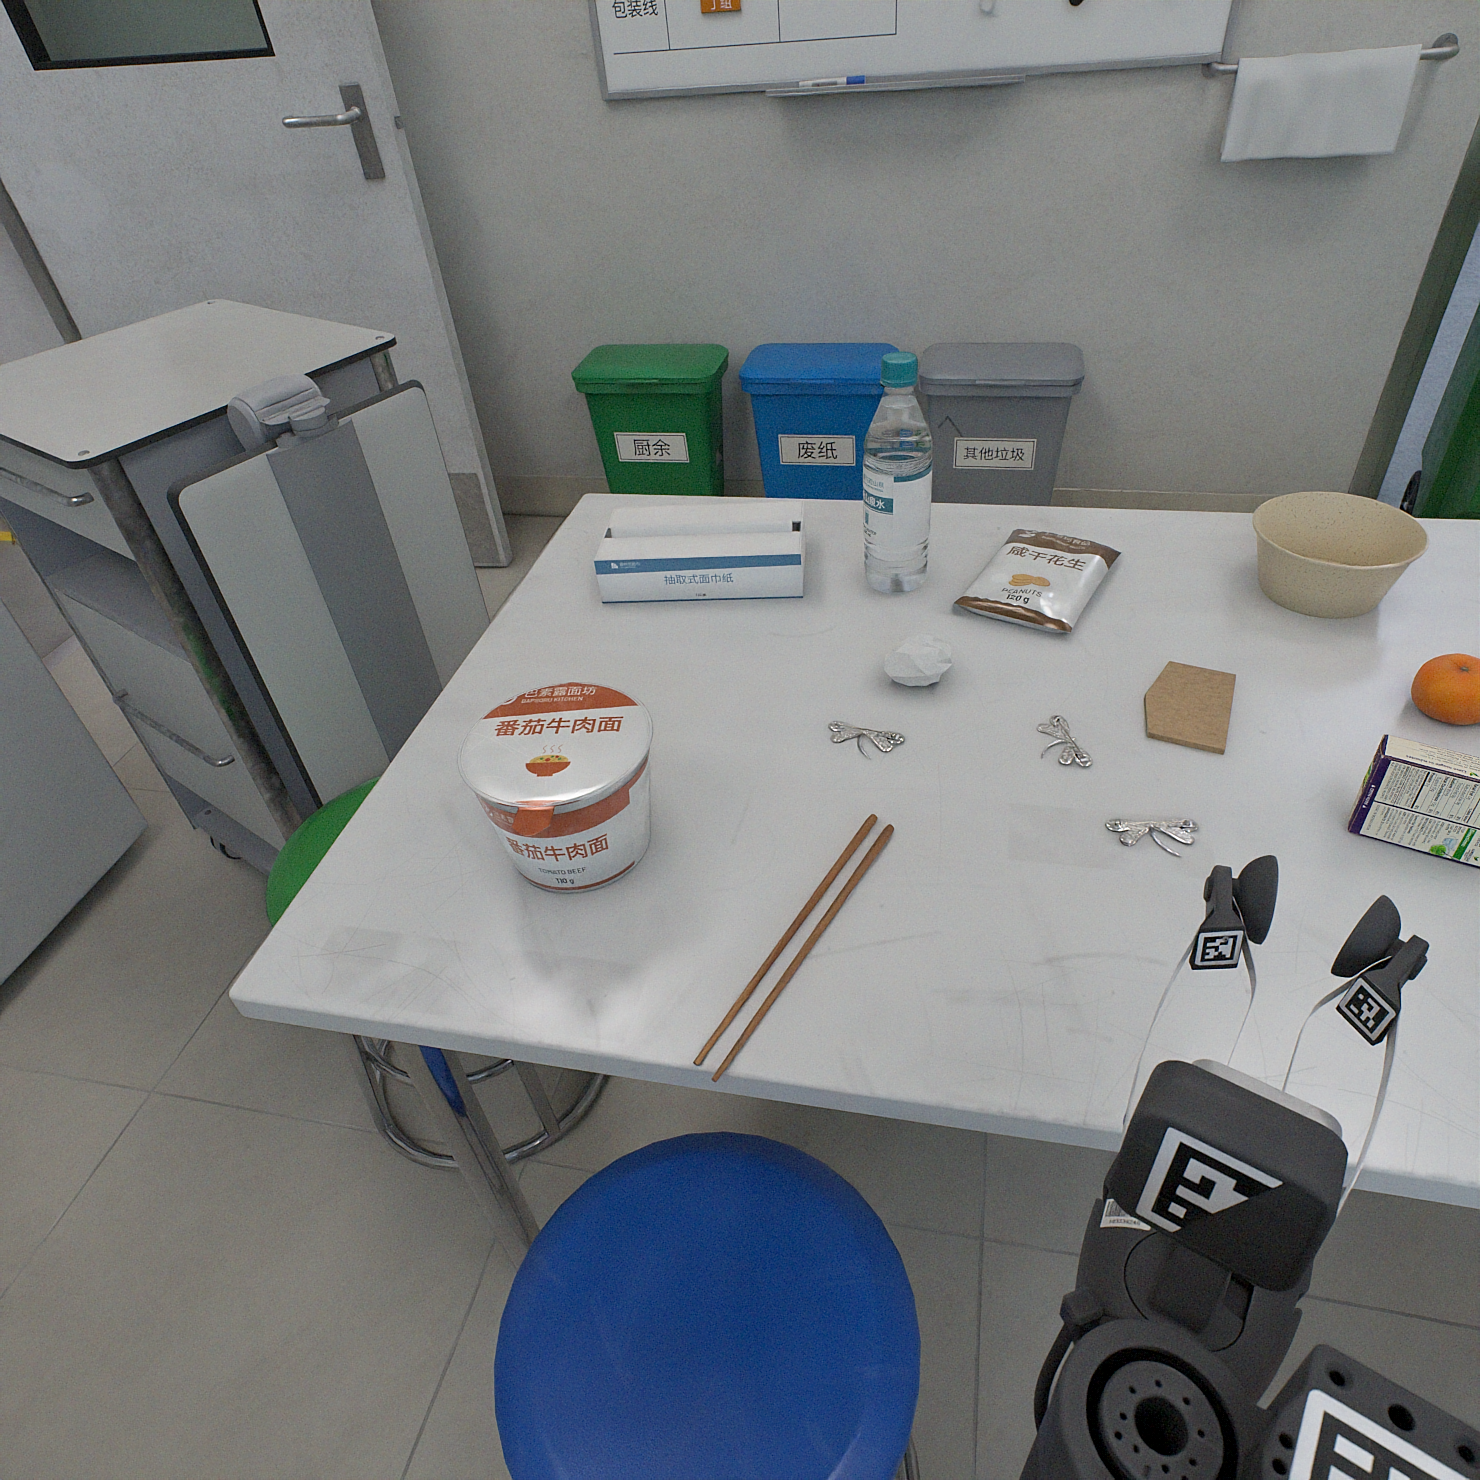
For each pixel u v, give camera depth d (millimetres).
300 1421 1124
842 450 2288
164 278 2228
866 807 767
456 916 714
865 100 2004
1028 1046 600
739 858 737
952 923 676
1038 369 2077
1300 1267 268
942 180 2067
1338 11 1773
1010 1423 1070
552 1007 648
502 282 2401
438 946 694
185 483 1062
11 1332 1224
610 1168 864
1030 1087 579
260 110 1966
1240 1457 212
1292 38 1808
